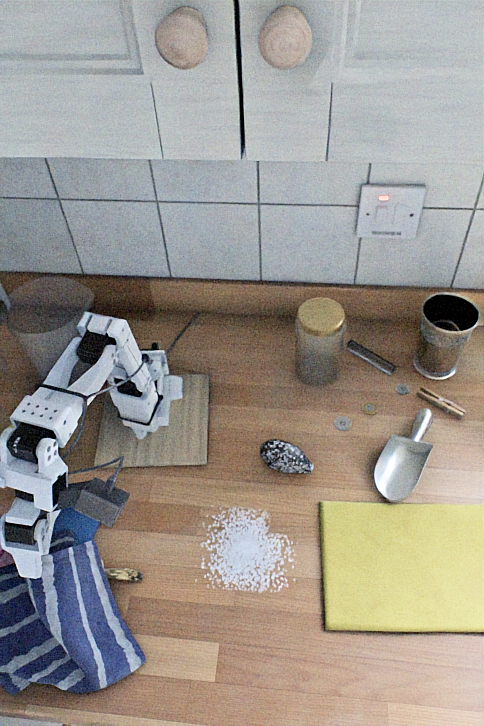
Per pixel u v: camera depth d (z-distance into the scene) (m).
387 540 0.761
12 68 0.433
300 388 0.926
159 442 0.866
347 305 0.989
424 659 0.674
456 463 0.830
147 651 0.695
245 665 0.680
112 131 0.458
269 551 0.763
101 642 0.673
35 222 0.939
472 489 0.804
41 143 0.473
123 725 0.649
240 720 0.645
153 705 0.659
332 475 0.828
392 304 0.976
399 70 0.404
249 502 0.808
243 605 0.722
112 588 0.743
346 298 0.977
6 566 0.745
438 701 0.647
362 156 0.451
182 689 0.667
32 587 0.651
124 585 0.745
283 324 1.014
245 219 0.890
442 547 0.752
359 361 0.955
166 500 0.816
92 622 0.679
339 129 0.437
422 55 0.399
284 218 0.881
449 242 0.882
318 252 0.923
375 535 0.766
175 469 0.846
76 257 0.986
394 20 0.386
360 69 0.406
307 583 0.735
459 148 0.438
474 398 0.898
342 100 0.420
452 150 0.440
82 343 0.663
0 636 0.682
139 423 0.816
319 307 0.860
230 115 0.438
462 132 0.429
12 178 0.880
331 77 0.409
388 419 0.882
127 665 0.671
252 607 0.720
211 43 0.400
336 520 0.779
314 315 0.850
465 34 0.387
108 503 0.582
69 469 0.855
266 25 0.363
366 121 0.430
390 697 0.652
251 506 0.804
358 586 0.725
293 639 0.695
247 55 0.404
